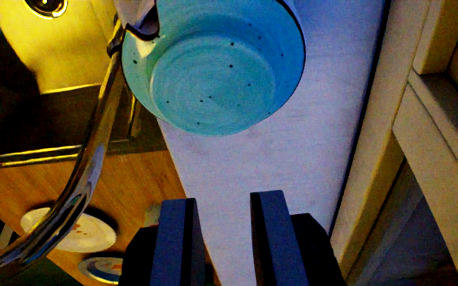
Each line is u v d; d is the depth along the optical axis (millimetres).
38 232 226
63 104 711
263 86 159
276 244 56
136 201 782
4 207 794
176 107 167
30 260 221
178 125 179
